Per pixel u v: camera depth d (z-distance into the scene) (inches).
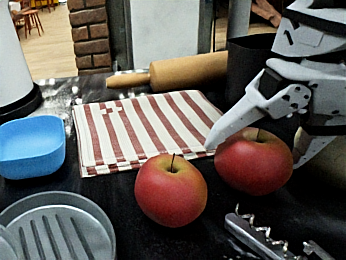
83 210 11.42
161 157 10.22
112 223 10.82
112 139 15.35
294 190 10.56
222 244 9.27
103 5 65.19
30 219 11.59
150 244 9.75
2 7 18.41
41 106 21.34
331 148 9.89
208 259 8.92
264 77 9.70
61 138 15.57
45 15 299.09
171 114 16.45
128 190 12.15
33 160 12.75
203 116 15.56
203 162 12.78
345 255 8.27
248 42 15.87
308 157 9.87
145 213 10.07
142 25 61.18
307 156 9.86
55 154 12.89
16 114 19.65
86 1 65.33
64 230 10.69
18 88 19.86
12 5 220.21
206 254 9.08
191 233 9.82
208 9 72.38
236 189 10.60
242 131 10.64
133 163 13.24
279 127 13.91
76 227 10.70
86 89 22.53
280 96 8.66
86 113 18.03
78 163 14.44
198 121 15.30
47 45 180.42
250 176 9.81
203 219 10.22
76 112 18.21
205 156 12.94
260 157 9.64
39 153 15.55
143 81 19.23
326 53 8.18
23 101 20.34
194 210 9.12
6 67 19.04
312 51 8.39
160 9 58.96
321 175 10.39
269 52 13.45
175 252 9.33
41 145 16.11
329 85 8.17
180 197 9.03
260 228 8.66
